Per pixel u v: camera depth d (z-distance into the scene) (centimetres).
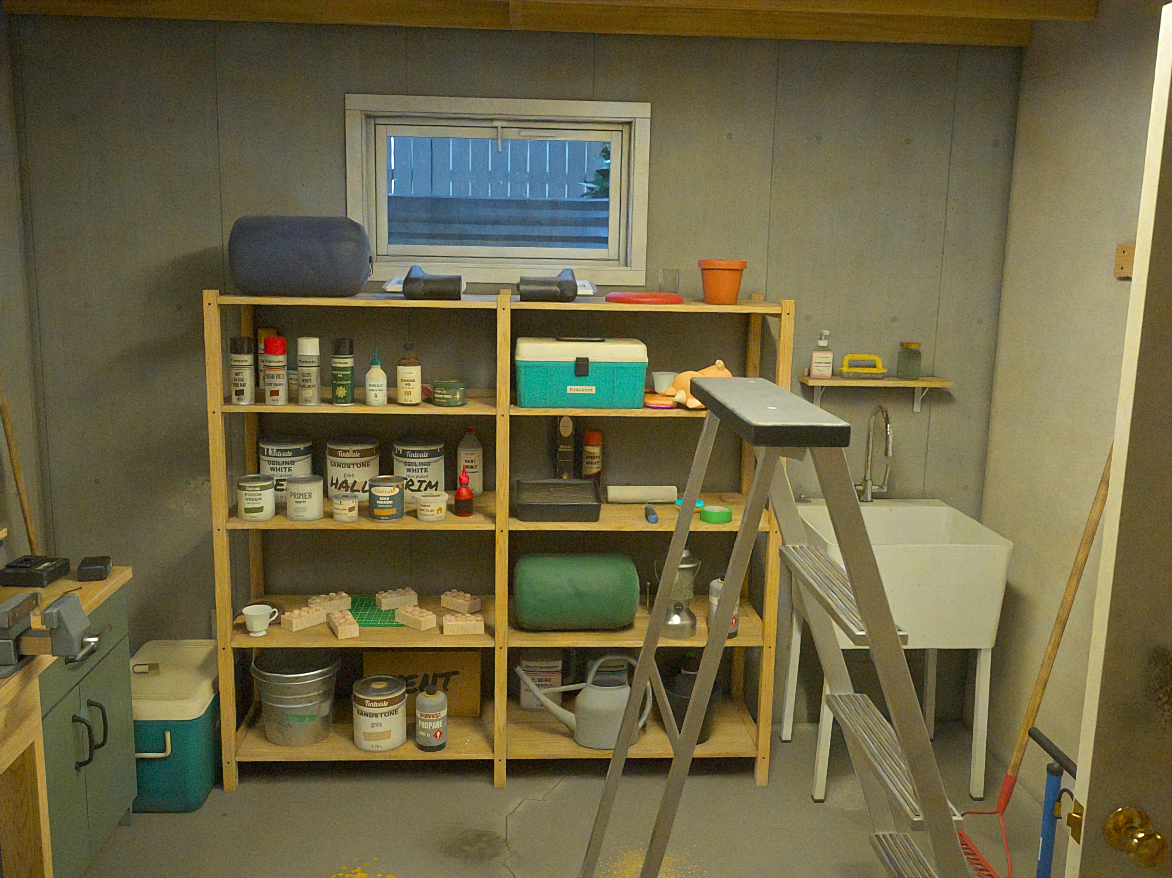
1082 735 143.6
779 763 359.1
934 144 355.5
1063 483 323.2
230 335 353.4
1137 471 134.1
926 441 373.9
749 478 368.2
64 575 289.5
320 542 367.8
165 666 340.6
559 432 359.8
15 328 338.7
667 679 354.1
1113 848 143.2
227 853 299.7
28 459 348.7
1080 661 312.6
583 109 345.8
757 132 351.5
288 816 319.7
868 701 198.9
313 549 368.1
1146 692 139.5
